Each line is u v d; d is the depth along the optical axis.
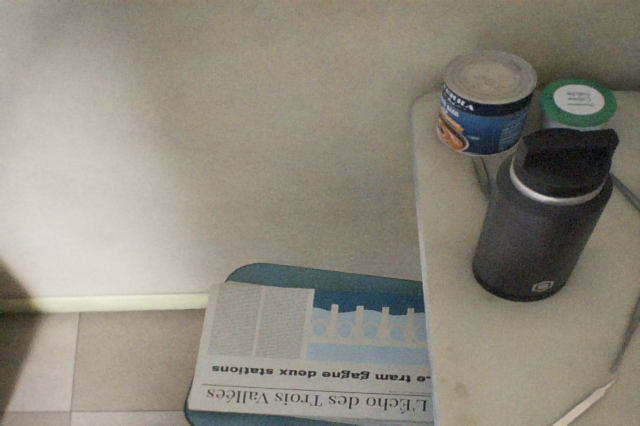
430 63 1.025
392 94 1.083
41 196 1.275
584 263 0.946
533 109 1.043
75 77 1.005
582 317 0.916
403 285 1.258
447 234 0.956
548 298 0.925
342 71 1.032
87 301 1.653
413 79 1.055
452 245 0.950
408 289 1.255
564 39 0.988
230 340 1.182
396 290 1.253
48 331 1.678
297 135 1.162
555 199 0.727
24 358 1.649
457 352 0.892
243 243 1.466
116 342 1.674
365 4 0.917
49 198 1.282
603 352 0.898
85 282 1.585
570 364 0.891
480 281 0.921
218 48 0.975
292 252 1.508
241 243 1.465
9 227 1.362
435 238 0.953
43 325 1.684
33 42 0.934
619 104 1.053
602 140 0.696
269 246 1.482
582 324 0.912
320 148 1.197
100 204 1.310
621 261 0.949
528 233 0.776
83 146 1.153
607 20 0.956
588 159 0.722
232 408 1.137
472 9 0.932
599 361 0.894
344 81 1.052
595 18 0.952
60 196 1.279
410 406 1.149
